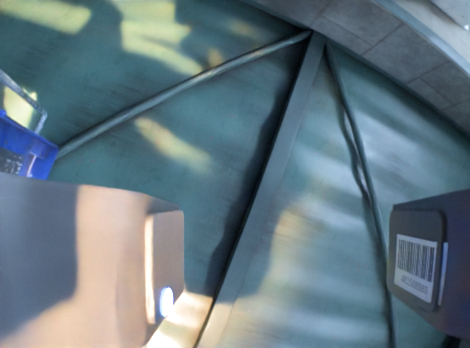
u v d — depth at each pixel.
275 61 0.907
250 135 0.862
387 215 0.927
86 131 0.742
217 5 0.888
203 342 0.724
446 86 0.841
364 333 0.868
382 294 0.891
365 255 0.900
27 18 0.751
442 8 0.715
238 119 0.866
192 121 0.828
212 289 0.785
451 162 1.030
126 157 0.783
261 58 0.895
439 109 1.009
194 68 0.849
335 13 0.783
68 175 0.740
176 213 0.052
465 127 0.988
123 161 0.784
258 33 0.909
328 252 0.876
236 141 0.847
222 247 0.807
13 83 0.269
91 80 0.781
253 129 0.872
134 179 0.787
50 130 0.748
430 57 0.762
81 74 0.776
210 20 0.887
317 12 0.810
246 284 0.808
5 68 0.731
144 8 0.842
